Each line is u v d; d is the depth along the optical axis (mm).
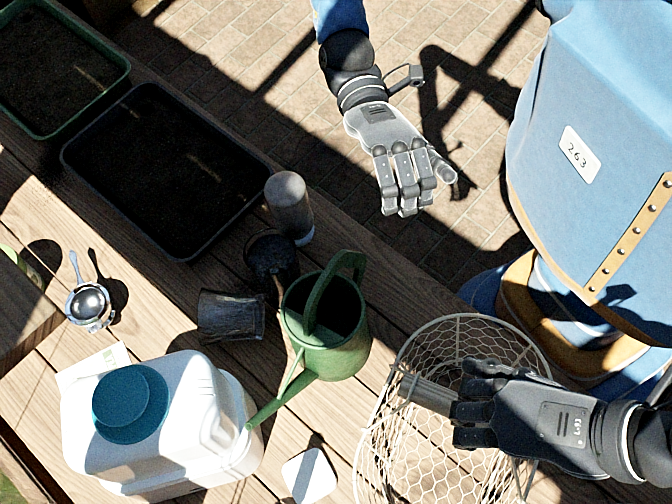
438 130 2129
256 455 901
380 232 1985
